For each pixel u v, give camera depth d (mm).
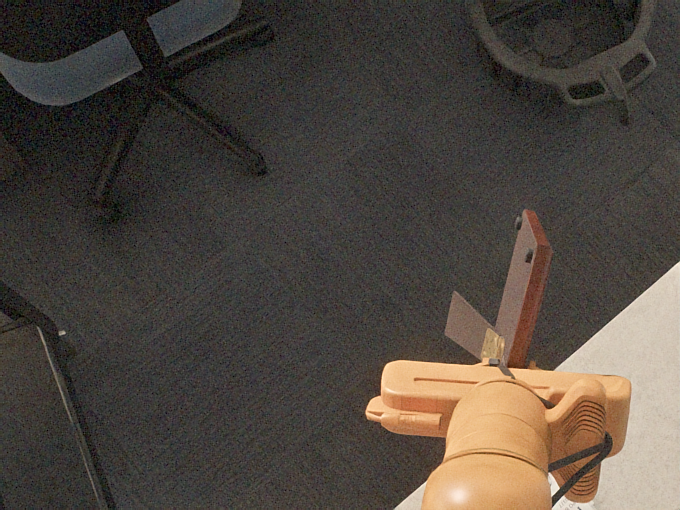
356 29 2136
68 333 1897
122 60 1577
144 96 1928
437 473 440
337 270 1975
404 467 1869
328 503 1839
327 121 2068
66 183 1985
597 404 568
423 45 2137
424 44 2138
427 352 1939
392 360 1929
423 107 2094
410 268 1987
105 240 1957
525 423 542
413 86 2107
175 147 2025
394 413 608
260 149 2038
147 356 1895
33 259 1934
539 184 2063
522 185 2059
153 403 1870
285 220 1997
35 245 1943
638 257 2031
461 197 2041
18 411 1655
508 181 2059
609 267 2020
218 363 1901
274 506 1830
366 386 1910
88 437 1667
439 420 613
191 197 1996
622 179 2080
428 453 1881
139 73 1902
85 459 1633
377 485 1855
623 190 2072
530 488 422
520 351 684
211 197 2000
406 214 2021
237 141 1937
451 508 408
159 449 1846
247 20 2121
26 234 1948
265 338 1923
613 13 2184
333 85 2093
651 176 2086
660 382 1007
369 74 2107
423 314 1961
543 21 2163
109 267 1941
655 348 1018
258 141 2043
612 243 2036
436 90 2109
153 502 1817
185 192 1999
